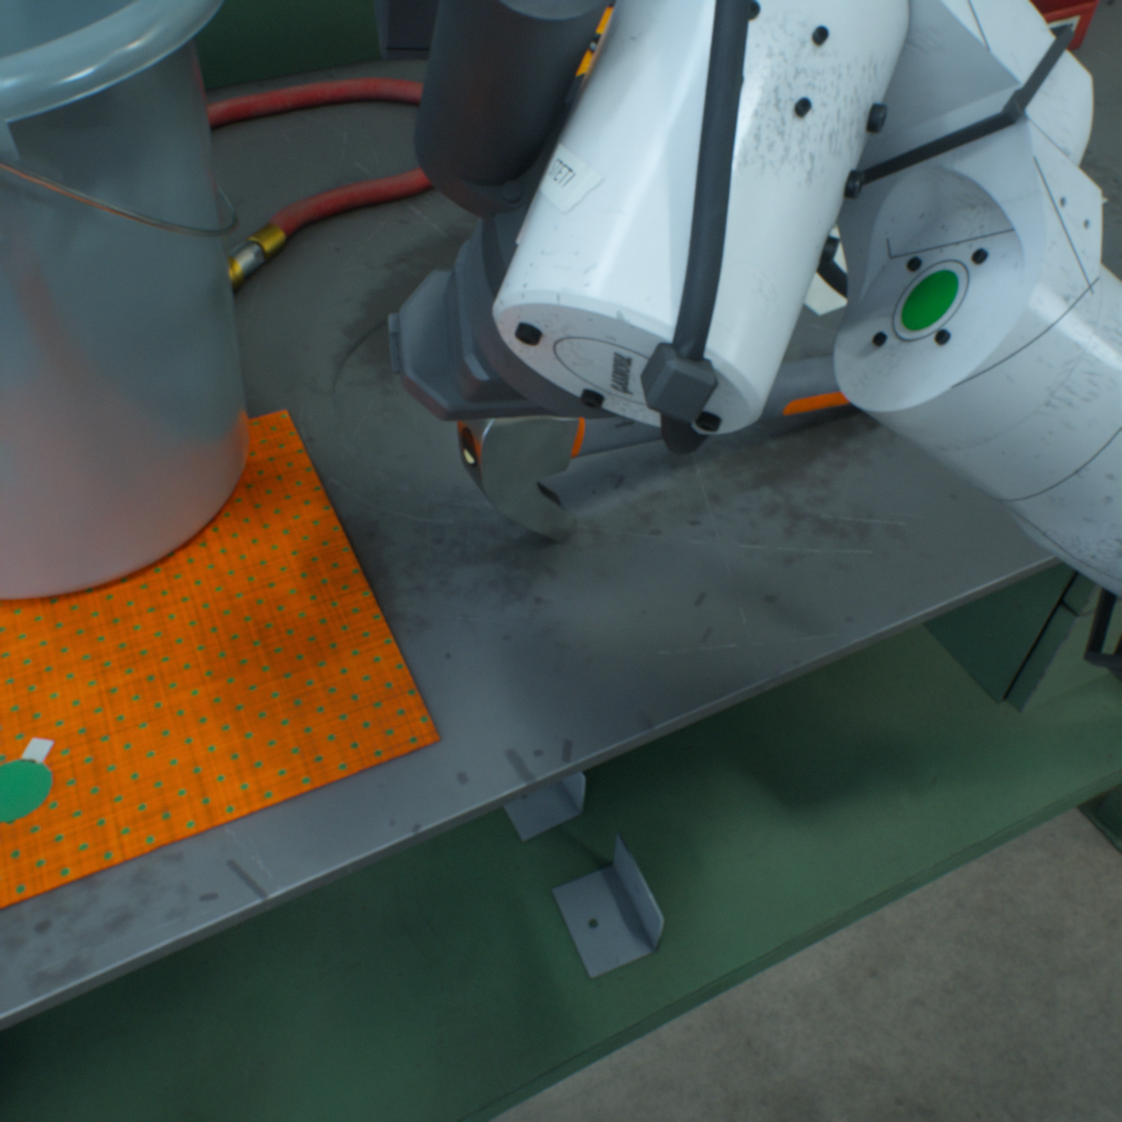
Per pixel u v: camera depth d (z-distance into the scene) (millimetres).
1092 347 275
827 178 232
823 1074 1253
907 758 1282
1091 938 1371
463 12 224
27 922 447
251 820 479
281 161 867
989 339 267
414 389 422
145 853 468
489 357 358
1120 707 1339
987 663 921
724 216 207
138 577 570
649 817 1221
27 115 363
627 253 216
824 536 605
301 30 947
